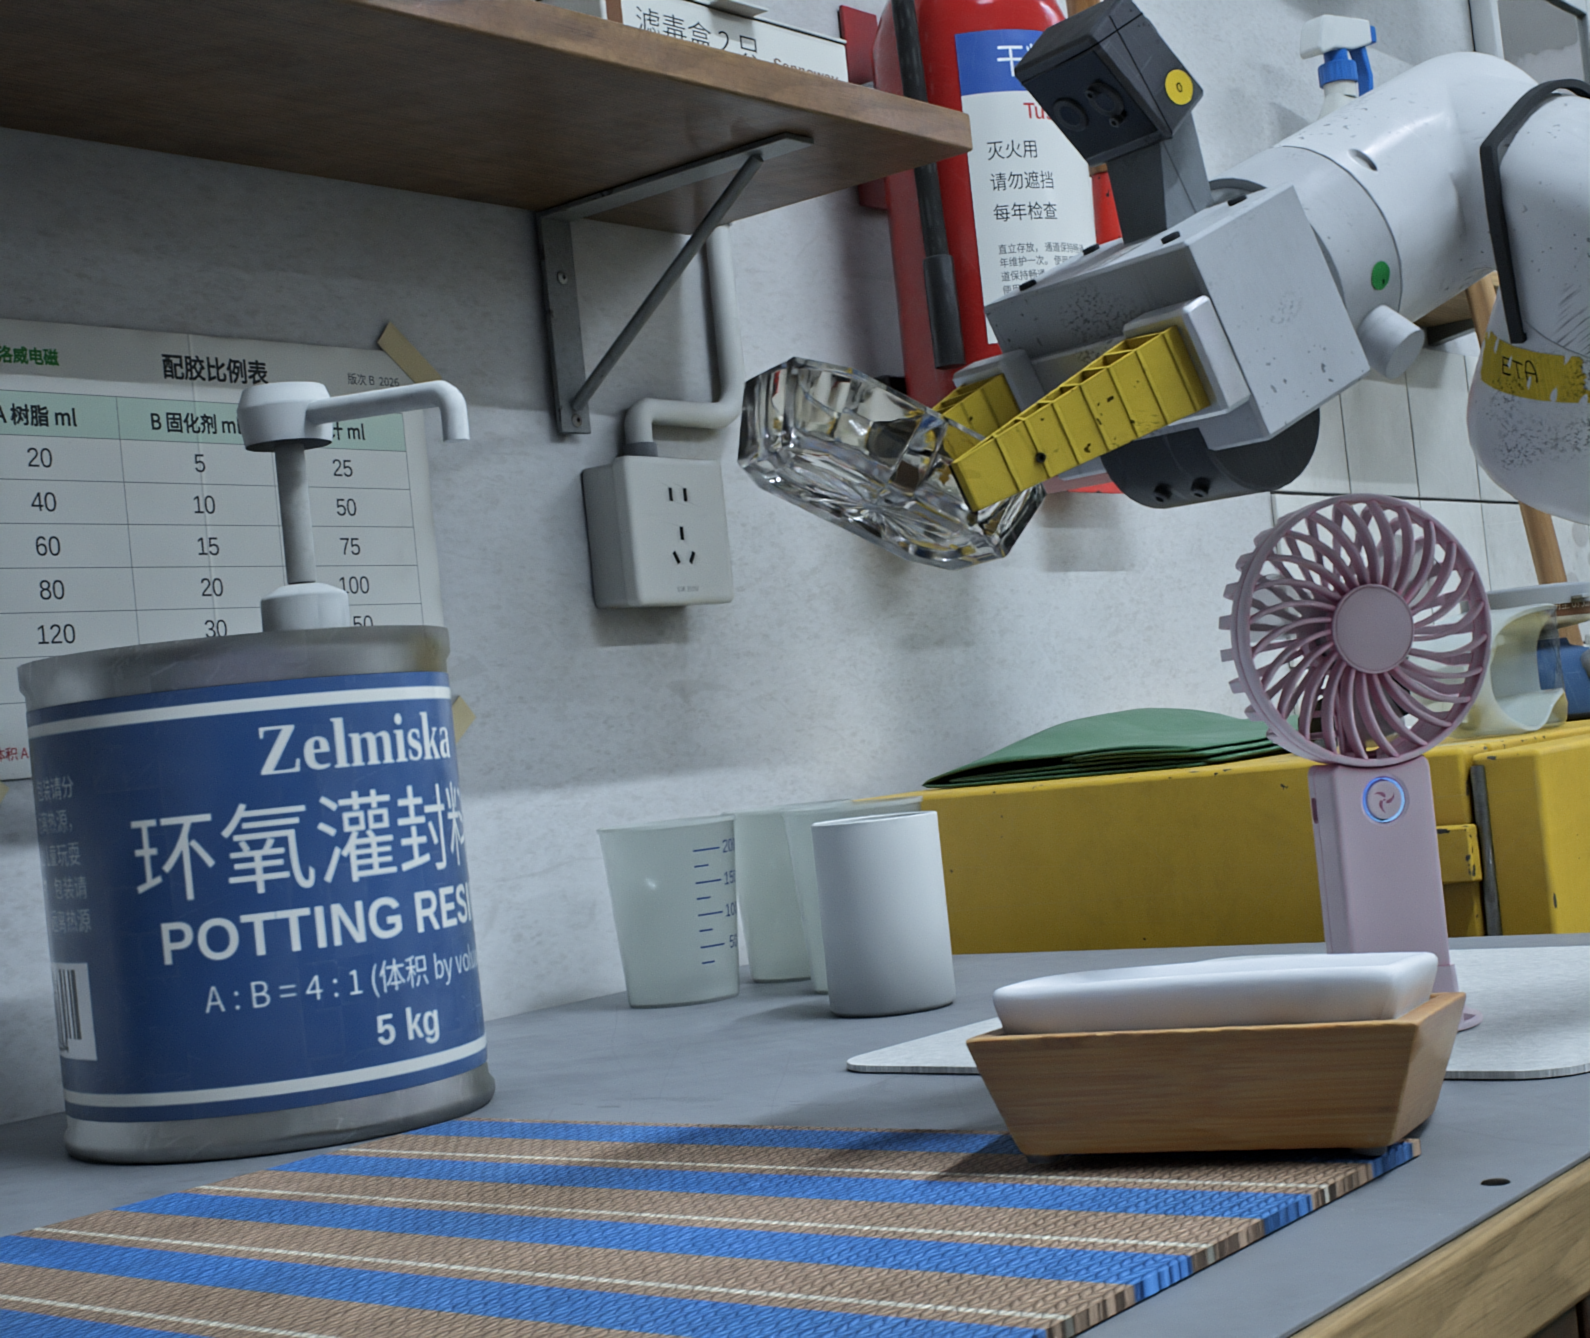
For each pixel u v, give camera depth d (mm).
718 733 1408
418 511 1232
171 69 993
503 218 1307
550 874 1284
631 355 1380
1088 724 1540
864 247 1577
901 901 1058
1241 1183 587
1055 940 1363
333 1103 841
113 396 1088
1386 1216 552
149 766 837
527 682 1286
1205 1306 488
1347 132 743
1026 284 743
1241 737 1476
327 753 850
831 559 1513
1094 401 652
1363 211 722
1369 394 2182
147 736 837
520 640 1285
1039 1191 605
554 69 1054
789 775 1457
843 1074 889
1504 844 1191
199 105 1048
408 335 1242
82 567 1065
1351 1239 533
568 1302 534
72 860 854
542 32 1022
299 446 890
